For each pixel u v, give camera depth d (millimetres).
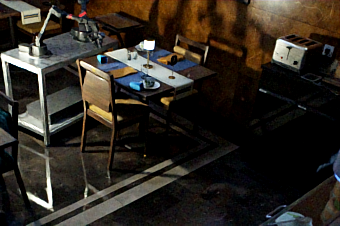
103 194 3867
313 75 3765
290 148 4017
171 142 4637
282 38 3770
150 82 3744
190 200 3901
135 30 5382
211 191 4029
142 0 5120
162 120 4989
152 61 4243
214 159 4449
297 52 3684
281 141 4054
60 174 4043
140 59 4254
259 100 4046
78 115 4599
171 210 3773
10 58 4033
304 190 4150
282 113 3934
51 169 4091
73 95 4706
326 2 3732
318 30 3865
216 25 4558
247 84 4572
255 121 4166
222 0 4400
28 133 4541
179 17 4846
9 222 3498
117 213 3686
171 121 4988
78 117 4590
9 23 5443
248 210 3857
